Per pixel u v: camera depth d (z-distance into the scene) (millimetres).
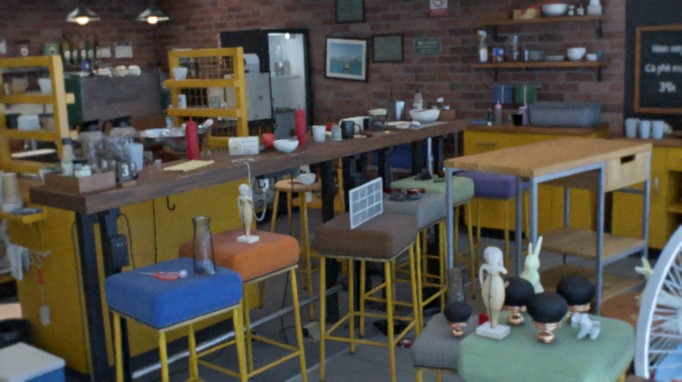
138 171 3220
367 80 6858
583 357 1866
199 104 4332
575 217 5460
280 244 3180
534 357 1904
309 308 4570
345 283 4236
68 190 2772
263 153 3609
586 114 5334
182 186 3040
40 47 7453
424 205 3811
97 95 5439
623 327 2058
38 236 3505
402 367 3676
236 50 4014
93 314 3051
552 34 5745
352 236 3330
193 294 2631
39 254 3438
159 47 8581
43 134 3326
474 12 6112
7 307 4208
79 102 5350
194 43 8209
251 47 6844
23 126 3423
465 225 6463
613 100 5547
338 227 3381
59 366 3251
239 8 7706
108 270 2923
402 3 6517
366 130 4396
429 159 6013
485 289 2013
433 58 6422
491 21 5765
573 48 5665
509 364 1935
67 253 3372
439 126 4555
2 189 3436
